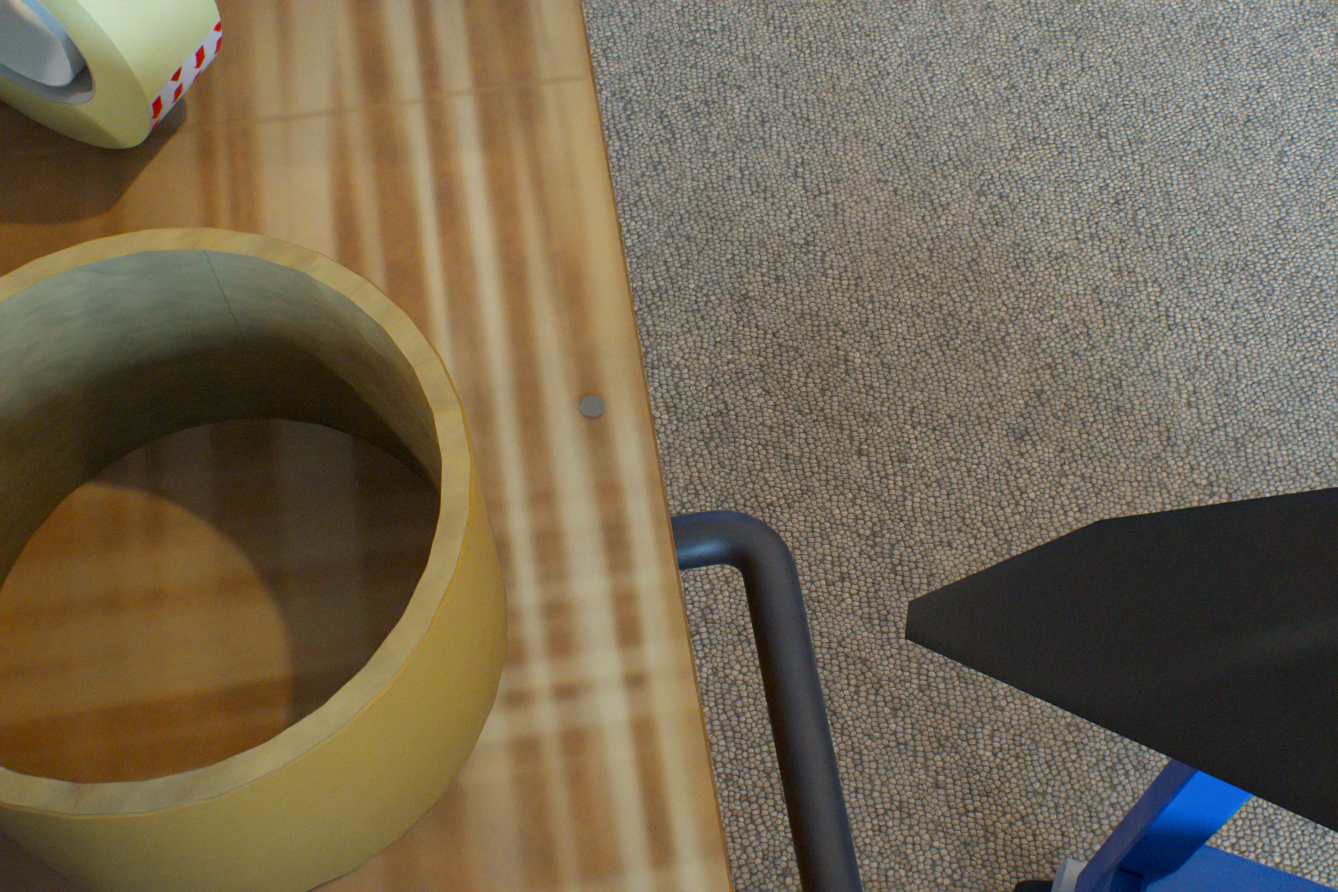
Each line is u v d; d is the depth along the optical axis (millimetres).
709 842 248
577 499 272
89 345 248
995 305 1156
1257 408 1125
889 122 1224
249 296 245
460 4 318
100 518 269
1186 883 764
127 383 260
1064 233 1184
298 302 242
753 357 1134
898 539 1077
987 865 985
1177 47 1261
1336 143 1224
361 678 208
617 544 269
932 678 1036
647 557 268
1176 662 51
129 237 236
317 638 261
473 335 285
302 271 234
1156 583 53
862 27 1263
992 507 1088
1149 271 1171
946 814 998
